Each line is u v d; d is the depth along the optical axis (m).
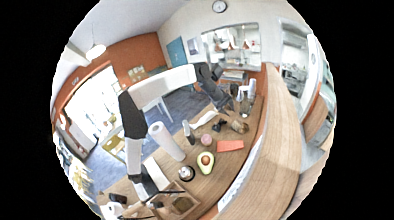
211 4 0.799
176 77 0.203
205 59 1.993
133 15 0.784
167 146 0.279
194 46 1.917
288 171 0.056
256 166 0.099
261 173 0.085
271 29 0.531
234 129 0.433
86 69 1.009
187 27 1.594
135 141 0.180
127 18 0.766
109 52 1.495
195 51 2.013
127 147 0.175
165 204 0.190
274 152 0.101
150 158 0.398
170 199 0.212
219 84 2.080
